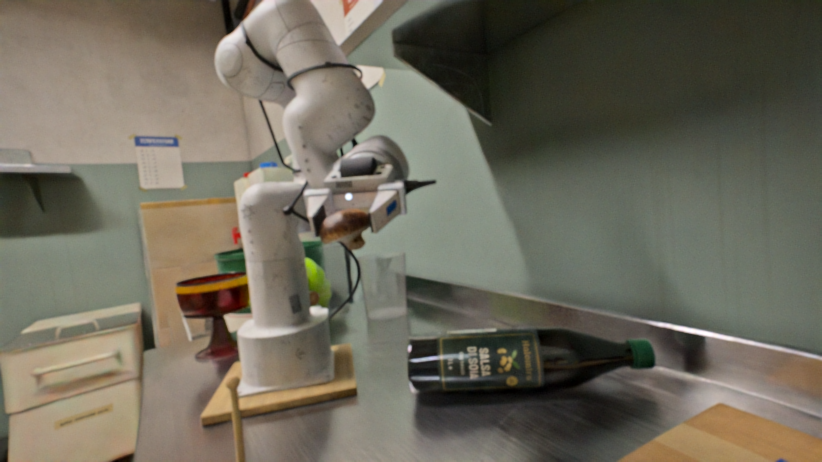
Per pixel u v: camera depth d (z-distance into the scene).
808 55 0.455
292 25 0.539
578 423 0.459
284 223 0.601
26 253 2.297
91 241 2.412
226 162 2.747
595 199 0.663
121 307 2.402
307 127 0.538
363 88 0.543
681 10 0.537
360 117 0.540
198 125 2.667
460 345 0.526
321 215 0.395
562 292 0.739
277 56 0.562
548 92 0.715
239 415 0.386
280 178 1.516
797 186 0.467
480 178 0.885
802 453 0.398
